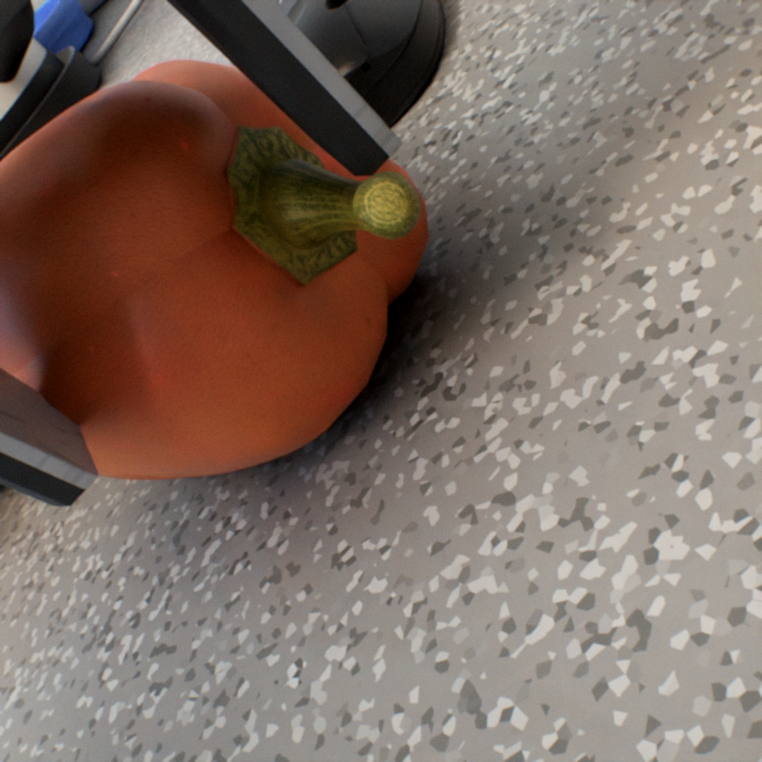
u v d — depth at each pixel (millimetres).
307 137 194
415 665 149
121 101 165
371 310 192
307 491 196
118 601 221
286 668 169
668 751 114
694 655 119
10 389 175
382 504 178
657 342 156
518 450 162
